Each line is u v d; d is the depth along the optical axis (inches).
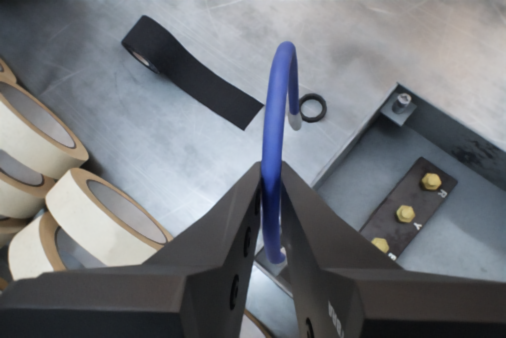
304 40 14.53
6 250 14.44
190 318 2.18
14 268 9.68
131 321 1.97
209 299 2.62
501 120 12.81
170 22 15.59
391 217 12.11
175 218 13.74
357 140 12.75
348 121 13.58
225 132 14.18
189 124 14.47
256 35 14.88
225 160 13.94
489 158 11.20
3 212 11.74
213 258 2.99
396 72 13.71
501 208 12.10
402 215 11.62
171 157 14.28
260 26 14.94
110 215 9.87
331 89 13.94
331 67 14.12
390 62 13.83
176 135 14.45
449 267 11.95
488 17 13.66
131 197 14.16
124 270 2.33
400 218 11.71
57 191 10.30
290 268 4.24
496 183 12.10
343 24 14.43
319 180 11.21
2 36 16.70
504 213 12.05
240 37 14.96
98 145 14.84
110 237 9.63
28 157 11.40
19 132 11.04
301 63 14.34
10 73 15.72
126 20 15.93
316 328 3.12
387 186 12.77
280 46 5.23
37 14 16.68
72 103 15.43
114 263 9.77
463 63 13.42
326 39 14.40
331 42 14.34
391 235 11.99
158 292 2.00
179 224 13.67
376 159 13.02
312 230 3.33
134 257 9.96
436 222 12.29
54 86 15.73
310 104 13.93
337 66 14.10
